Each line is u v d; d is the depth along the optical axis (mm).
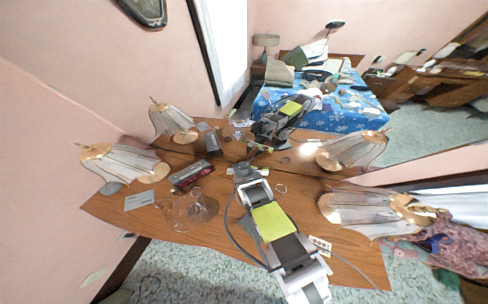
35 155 411
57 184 475
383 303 850
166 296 861
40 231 468
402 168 427
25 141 387
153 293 867
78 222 568
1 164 361
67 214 526
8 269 424
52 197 472
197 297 863
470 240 541
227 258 993
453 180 399
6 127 353
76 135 486
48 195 462
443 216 613
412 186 507
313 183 620
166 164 652
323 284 187
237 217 518
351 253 448
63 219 518
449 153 315
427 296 875
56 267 540
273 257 187
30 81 367
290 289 160
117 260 820
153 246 1038
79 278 637
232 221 509
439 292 888
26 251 450
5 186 376
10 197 389
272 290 889
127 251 876
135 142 712
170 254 1006
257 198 293
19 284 456
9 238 409
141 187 597
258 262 184
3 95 337
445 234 533
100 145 388
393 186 553
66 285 593
